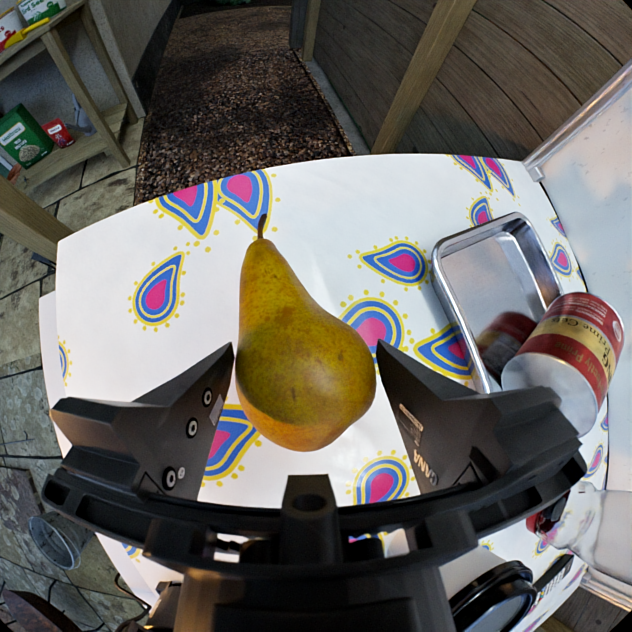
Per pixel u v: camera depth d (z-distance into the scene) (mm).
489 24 280
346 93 1117
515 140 418
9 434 632
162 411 64
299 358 106
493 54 333
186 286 174
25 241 408
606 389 101
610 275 195
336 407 102
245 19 1527
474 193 230
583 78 175
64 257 164
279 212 195
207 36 1384
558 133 186
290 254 188
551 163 235
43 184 926
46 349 149
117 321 162
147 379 157
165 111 1111
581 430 109
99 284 165
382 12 562
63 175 953
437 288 189
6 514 457
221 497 146
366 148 1184
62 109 727
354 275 191
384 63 732
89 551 581
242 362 114
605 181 161
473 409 56
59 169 779
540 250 199
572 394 114
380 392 175
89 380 149
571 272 236
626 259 165
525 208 242
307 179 205
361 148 1179
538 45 215
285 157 1100
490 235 215
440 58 474
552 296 201
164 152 1042
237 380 116
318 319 123
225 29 1437
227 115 1133
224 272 179
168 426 66
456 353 188
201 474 83
